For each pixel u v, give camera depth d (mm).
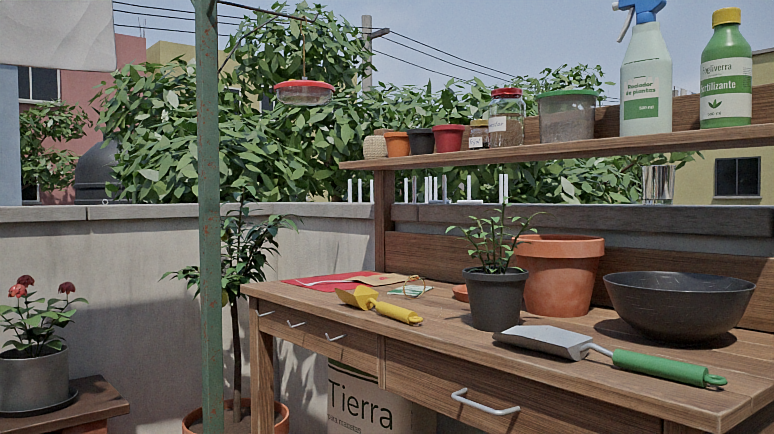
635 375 701
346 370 1425
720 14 889
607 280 930
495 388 826
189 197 2979
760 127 797
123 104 4347
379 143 1570
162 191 2975
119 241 1926
